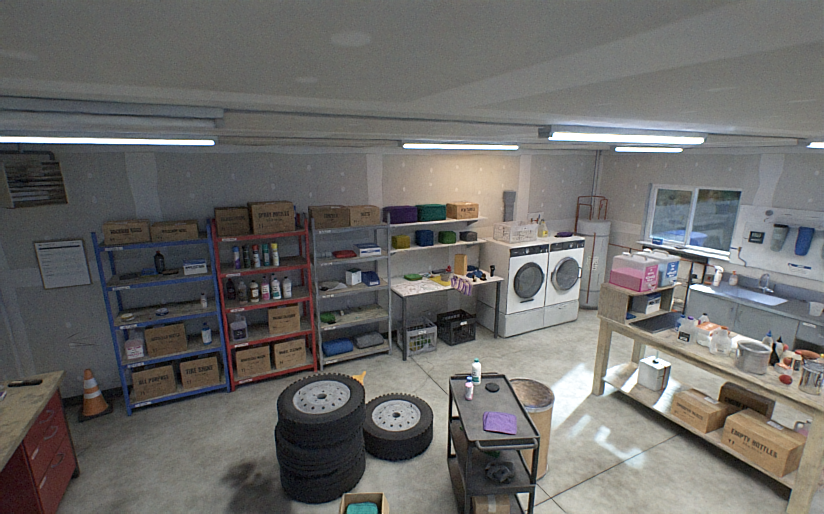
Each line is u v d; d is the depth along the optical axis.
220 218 3.896
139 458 3.293
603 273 6.443
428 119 1.478
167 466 3.207
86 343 3.936
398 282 5.117
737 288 4.837
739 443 3.039
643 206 5.978
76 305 3.831
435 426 3.688
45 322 3.752
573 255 5.748
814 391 2.638
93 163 3.650
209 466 3.207
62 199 3.222
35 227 3.567
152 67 0.647
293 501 2.880
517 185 5.928
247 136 2.602
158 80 0.755
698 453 3.352
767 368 2.983
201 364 4.075
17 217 3.498
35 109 0.970
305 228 4.195
